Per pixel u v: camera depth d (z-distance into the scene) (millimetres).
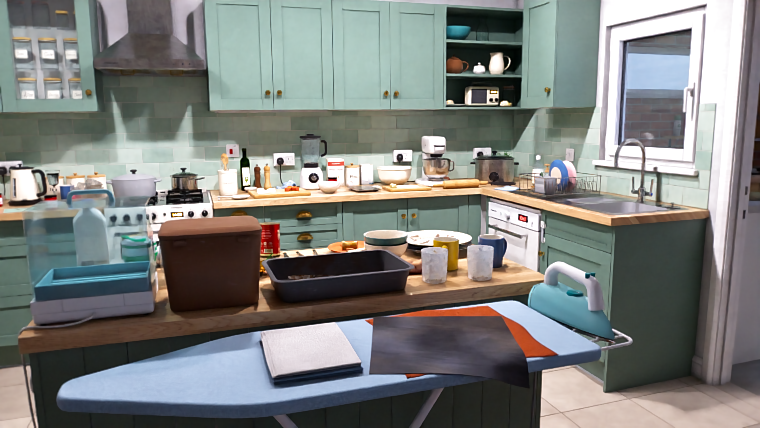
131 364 1188
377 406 1582
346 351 1194
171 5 3683
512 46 4260
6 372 3167
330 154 4165
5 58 3156
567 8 3488
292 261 1707
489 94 4283
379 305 1524
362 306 1509
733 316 2902
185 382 1105
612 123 3557
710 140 2856
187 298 1419
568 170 3478
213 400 1032
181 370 1158
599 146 3652
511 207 3600
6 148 3505
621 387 2903
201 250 1403
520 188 3872
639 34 3294
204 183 3915
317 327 1333
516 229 3556
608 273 2799
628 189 3427
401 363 1179
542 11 3609
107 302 1361
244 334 1353
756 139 5322
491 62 4269
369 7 3763
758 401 2759
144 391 1068
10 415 2697
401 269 1561
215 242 1409
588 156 3757
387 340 1302
